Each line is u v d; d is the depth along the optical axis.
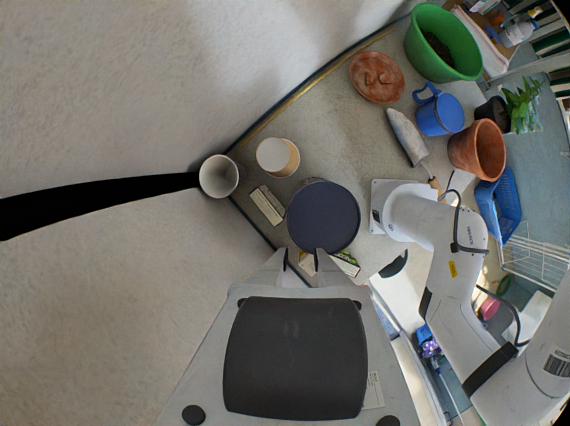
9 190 0.057
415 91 0.322
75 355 0.061
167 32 0.095
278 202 0.443
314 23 0.195
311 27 0.201
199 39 0.124
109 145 0.148
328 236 0.261
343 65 0.367
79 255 0.109
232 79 0.218
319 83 0.387
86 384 0.053
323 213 0.256
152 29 0.084
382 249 0.445
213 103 0.239
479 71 0.202
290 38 0.205
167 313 0.152
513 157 0.710
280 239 0.477
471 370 0.086
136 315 0.125
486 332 0.113
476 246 0.147
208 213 0.340
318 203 0.254
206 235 0.292
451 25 0.202
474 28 0.207
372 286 1.400
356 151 0.409
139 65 0.105
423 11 0.210
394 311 1.424
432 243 0.218
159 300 0.155
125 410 0.060
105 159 0.157
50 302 0.066
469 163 0.284
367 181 0.418
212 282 0.233
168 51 0.114
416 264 1.313
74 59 0.054
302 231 0.265
